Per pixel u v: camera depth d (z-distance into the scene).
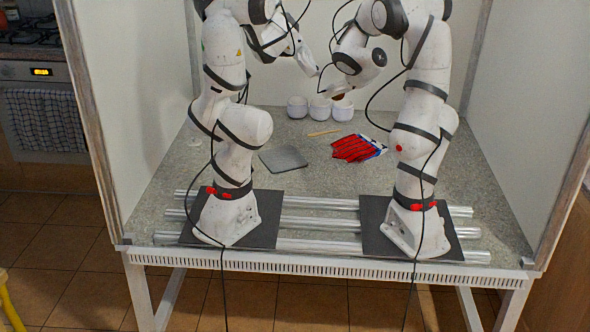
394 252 1.405
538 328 1.741
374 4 1.229
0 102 2.458
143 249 1.454
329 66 2.186
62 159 2.623
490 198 1.702
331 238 1.507
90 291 2.245
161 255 1.434
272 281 2.317
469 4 1.999
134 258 1.450
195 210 1.555
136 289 1.581
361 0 2.021
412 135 1.236
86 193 2.873
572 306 1.526
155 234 1.462
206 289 2.267
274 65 2.202
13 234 2.571
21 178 2.844
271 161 1.855
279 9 2.066
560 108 1.351
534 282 1.786
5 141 2.633
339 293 2.261
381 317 2.147
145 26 1.629
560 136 1.343
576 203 1.527
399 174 1.400
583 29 1.255
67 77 2.361
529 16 1.592
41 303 2.181
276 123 2.155
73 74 1.173
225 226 1.410
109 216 1.408
